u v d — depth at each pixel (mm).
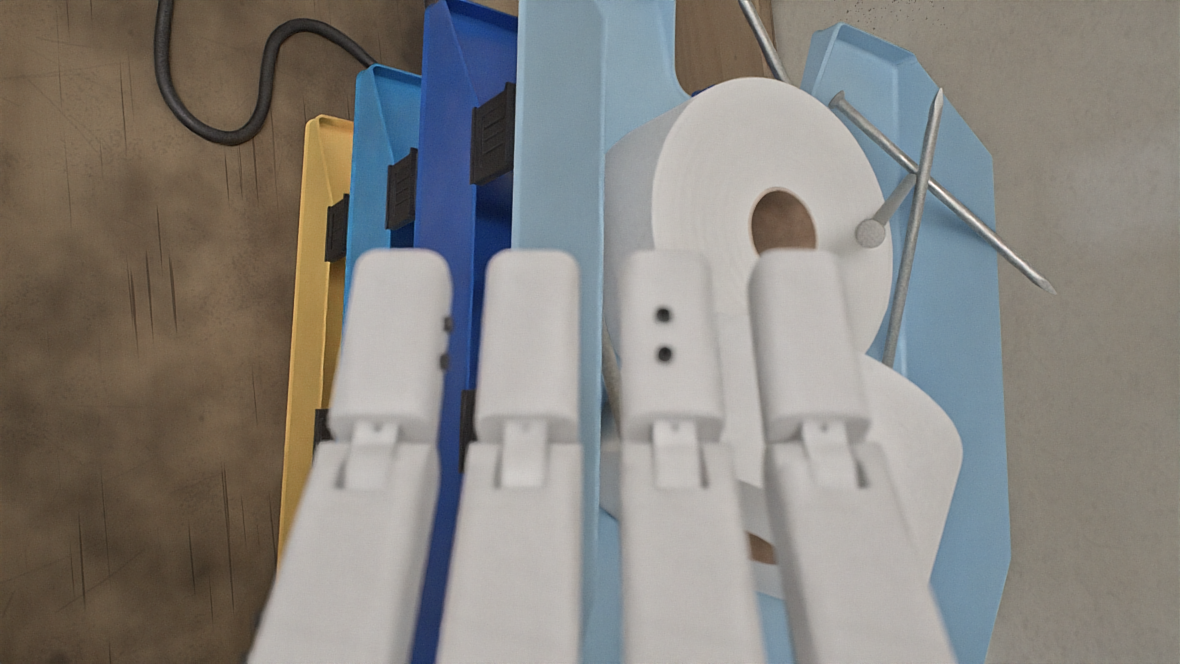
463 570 102
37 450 525
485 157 400
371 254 134
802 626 101
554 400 120
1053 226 584
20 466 519
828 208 384
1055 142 580
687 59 817
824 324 127
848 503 109
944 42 640
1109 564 567
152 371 564
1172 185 526
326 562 103
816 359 124
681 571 102
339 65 657
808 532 106
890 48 507
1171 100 524
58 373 535
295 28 632
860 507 109
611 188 366
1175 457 533
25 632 512
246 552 584
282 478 602
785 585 110
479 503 109
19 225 532
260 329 604
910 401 293
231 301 596
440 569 396
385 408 120
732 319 305
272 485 598
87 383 543
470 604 98
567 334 127
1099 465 569
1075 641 587
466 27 481
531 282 131
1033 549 607
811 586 101
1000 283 616
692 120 350
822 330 126
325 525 107
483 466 114
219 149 602
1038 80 587
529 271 132
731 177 357
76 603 528
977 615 453
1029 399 603
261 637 96
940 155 496
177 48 593
